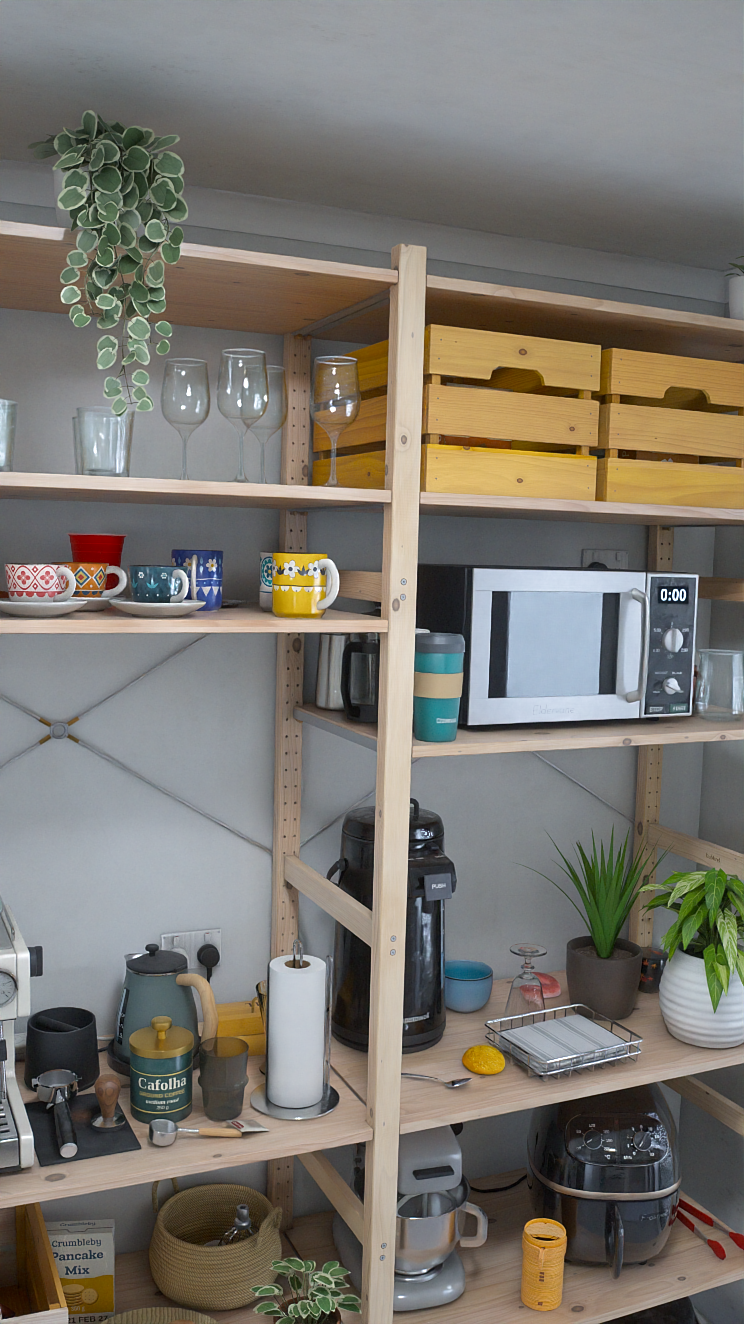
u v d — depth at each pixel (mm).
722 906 2198
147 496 1732
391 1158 1821
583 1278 2140
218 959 2180
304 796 2262
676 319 1897
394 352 1706
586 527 2470
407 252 1689
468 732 1920
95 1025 1934
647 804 2545
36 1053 1882
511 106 1605
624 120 1641
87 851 2098
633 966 2245
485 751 1823
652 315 1876
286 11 1330
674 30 1344
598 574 1972
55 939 2088
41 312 1977
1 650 2004
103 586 1756
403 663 1748
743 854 2298
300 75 1517
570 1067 1986
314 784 2268
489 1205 2386
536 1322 2009
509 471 1806
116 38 1411
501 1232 2288
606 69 1466
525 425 1810
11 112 1667
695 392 2146
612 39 1377
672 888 2188
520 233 2259
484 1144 2513
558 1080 1992
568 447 1930
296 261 1624
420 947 2075
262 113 1658
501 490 1803
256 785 2219
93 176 1459
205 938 2192
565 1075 1999
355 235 2187
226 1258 1999
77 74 1525
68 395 2009
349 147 1795
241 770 2204
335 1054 2075
